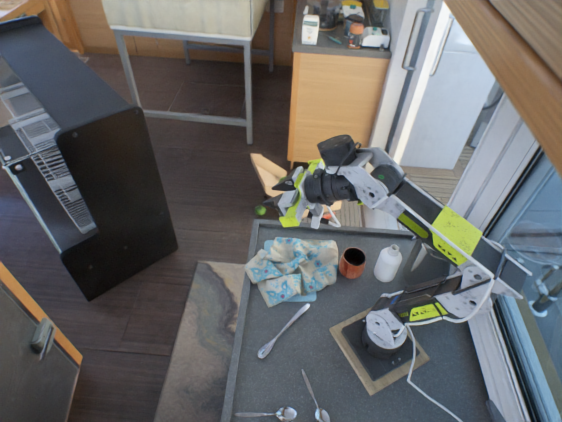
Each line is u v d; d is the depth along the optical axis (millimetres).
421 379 906
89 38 3847
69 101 1598
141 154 1679
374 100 2367
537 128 247
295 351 941
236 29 2321
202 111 3322
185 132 3079
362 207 2579
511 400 794
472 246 596
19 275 2094
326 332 979
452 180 2815
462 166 2935
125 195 1747
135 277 2121
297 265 1078
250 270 1077
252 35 2410
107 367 1775
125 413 1644
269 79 3745
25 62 1820
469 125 2610
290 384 886
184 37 2417
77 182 1540
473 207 1062
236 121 2839
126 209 1799
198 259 2225
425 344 967
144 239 1999
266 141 3043
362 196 649
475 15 350
